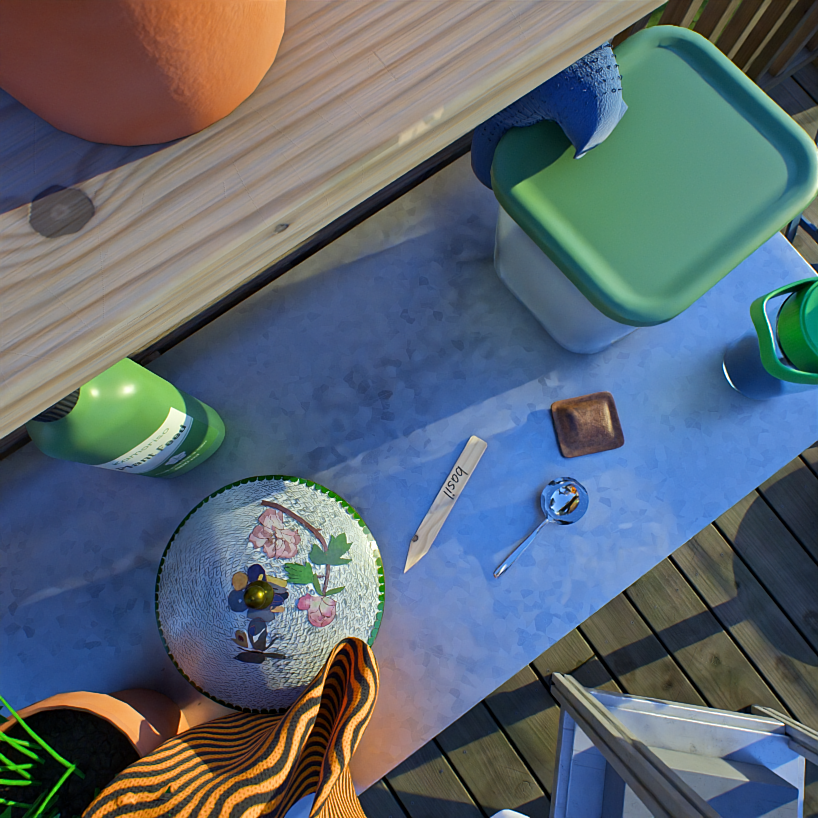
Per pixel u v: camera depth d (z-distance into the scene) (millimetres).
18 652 498
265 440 528
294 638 404
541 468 521
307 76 184
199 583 413
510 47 185
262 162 179
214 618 406
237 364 540
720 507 514
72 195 177
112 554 511
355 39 186
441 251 558
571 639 1294
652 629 1304
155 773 321
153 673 494
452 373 537
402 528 513
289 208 177
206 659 410
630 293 395
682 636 1293
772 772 1075
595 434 519
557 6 188
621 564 506
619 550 508
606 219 404
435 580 505
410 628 498
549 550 509
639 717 1126
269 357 541
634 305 390
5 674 495
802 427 526
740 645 1290
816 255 1446
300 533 421
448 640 496
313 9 188
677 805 666
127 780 315
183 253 174
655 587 1312
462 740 1260
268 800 307
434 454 524
